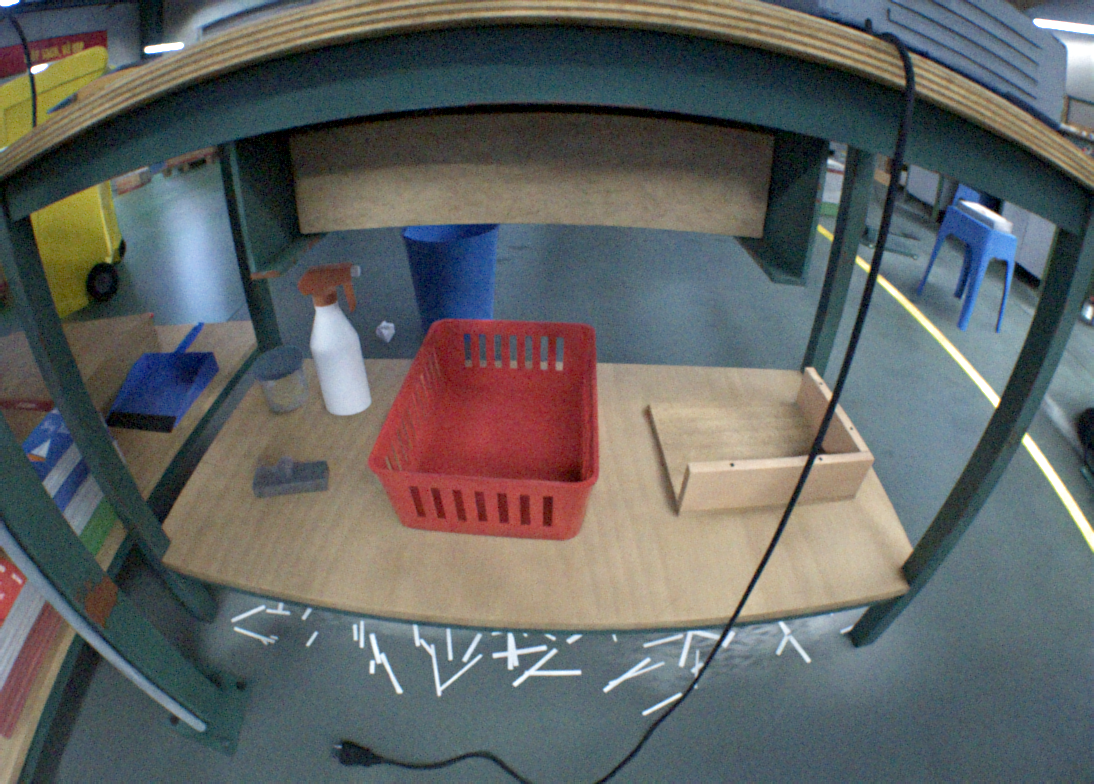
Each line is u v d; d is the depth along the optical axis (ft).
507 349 2.898
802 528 2.109
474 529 2.091
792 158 1.072
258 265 1.148
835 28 0.597
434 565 2.001
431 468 2.449
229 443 2.558
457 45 0.779
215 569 1.867
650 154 1.195
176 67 0.647
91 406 1.446
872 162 2.205
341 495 2.296
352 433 2.662
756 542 2.066
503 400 2.891
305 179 1.244
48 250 4.882
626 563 2.015
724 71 0.780
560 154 1.209
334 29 0.650
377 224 1.328
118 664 1.226
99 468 1.498
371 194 1.277
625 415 2.802
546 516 2.216
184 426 2.663
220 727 1.690
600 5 0.633
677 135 1.158
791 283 1.109
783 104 0.803
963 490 1.475
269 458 2.477
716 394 2.959
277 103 0.828
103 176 0.871
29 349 2.919
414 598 1.865
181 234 8.595
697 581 1.924
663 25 0.650
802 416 2.719
